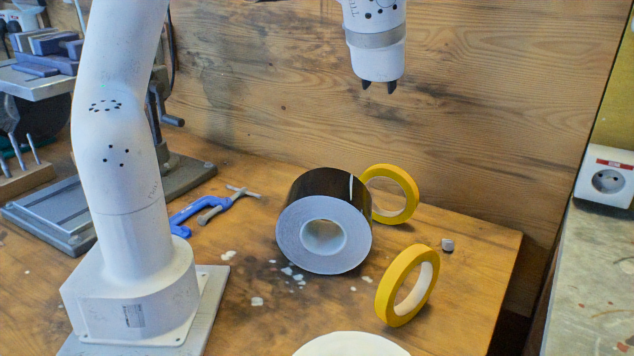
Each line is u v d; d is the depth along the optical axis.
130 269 0.501
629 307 0.477
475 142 0.730
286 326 0.566
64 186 0.816
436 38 0.696
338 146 0.884
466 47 0.677
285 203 0.626
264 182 0.898
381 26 0.516
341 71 0.811
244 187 0.850
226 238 0.731
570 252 0.560
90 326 0.516
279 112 0.931
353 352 0.467
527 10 0.614
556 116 0.649
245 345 0.540
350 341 0.479
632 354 0.423
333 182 0.620
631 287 0.504
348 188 0.619
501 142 0.708
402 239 0.729
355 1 0.501
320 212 0.600
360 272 0.658
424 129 0.770
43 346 0.538
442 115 0.742
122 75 0.525
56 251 0.701
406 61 0.737
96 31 0.504
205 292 0.603
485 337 0.551
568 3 0.586
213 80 0.996
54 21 1.234
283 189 0.873
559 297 0.490
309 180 0.633
